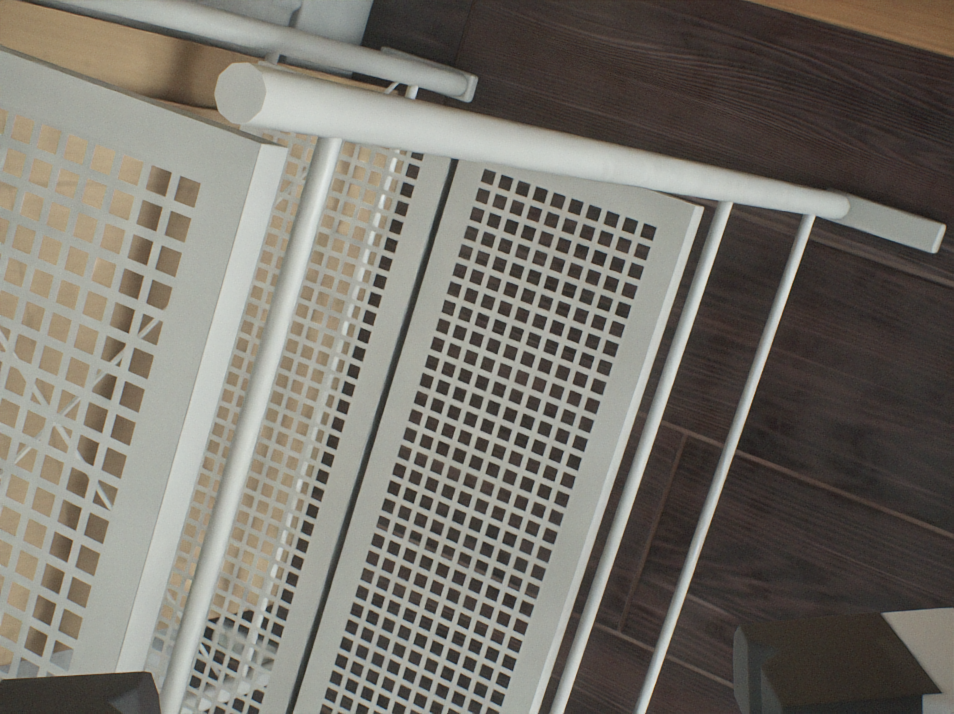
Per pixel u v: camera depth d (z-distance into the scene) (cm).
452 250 96.8
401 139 55.1
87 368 109.2
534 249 94.6
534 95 126.6
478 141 60.1
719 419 121.5
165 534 53.6
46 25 97.4
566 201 93.6
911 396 115.5
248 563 133.3
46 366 105.9
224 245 51.3
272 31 102.2
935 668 9.9
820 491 118.6
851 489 117.6
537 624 95.5
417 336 98.0
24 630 55.3
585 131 125.0
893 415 116.1
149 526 53.0
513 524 128.9
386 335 98.9
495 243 95.6
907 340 115.5
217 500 54.5
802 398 118.8
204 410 53.1
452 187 96.6
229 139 51.1
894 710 9.6
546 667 95.9
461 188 96.4
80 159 102.2
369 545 100.0
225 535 54.7
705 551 122.4
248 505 130.3
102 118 53.1
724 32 120.1
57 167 53.9
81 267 105.5
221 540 54.7
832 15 94.9
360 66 112.9
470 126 59.4
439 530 131.7
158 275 52.4
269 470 131.0
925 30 92.7
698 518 122.5
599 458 93.5
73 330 53.9
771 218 119.3
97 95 53.1
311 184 52.4
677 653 123.6
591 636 126.5
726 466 112.8
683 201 90.7
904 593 116.3
